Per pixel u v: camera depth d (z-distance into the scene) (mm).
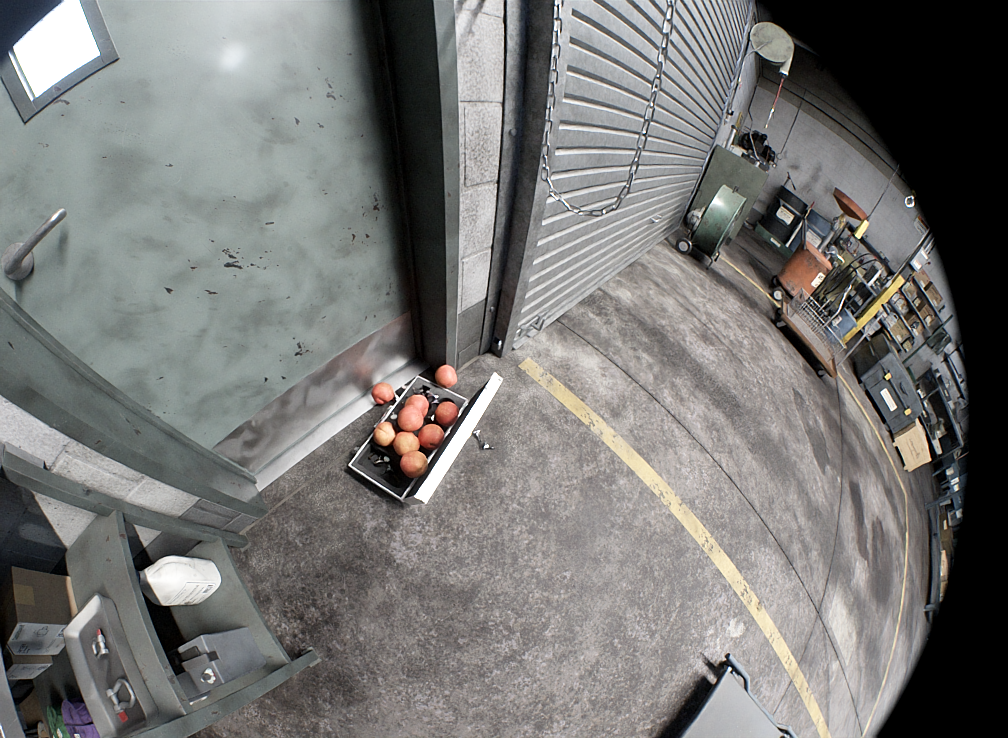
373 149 466
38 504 301
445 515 923
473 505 929
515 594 789
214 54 152
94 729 178
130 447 435
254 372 728
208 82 189
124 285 350
